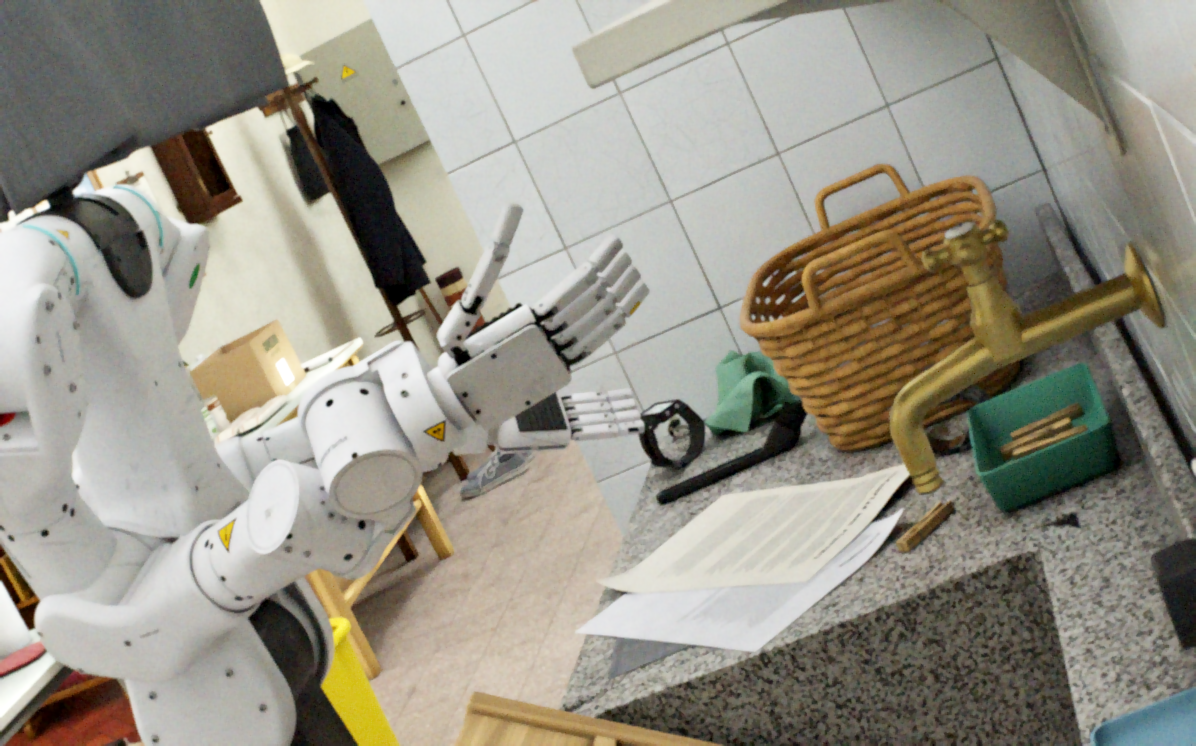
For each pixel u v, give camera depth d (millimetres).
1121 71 631
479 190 2181
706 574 1640
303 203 7041
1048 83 1169
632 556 1807
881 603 1386
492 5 2110
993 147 2063
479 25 2119
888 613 1381
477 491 6297
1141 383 1319
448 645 4807
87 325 1527
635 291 1360
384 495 1331
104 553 1498
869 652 1392
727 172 2125
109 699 5963
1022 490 1421
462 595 5207
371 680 4823
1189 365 908
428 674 4647
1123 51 593
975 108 2053
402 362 1337
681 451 2105
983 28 756
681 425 2174
